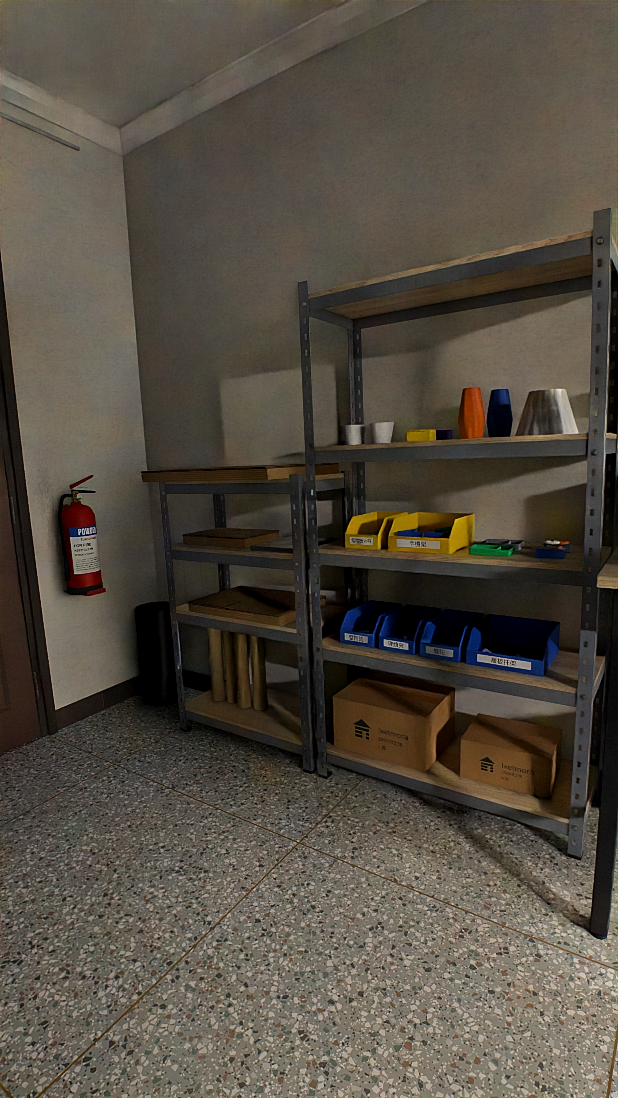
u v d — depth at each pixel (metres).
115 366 2.655
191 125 2.345
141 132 2.473
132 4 1.789
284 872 1.593
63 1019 1.168
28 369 2.305
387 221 1.945
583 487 1.741
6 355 2.209
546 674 1.616
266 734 2.196
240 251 2.313
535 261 1.393
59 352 2.414
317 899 1.488
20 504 2.300
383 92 1.873
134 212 2.612
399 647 1.848
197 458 2.643
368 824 1.791
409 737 1.871
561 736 1.817
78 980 1.263
